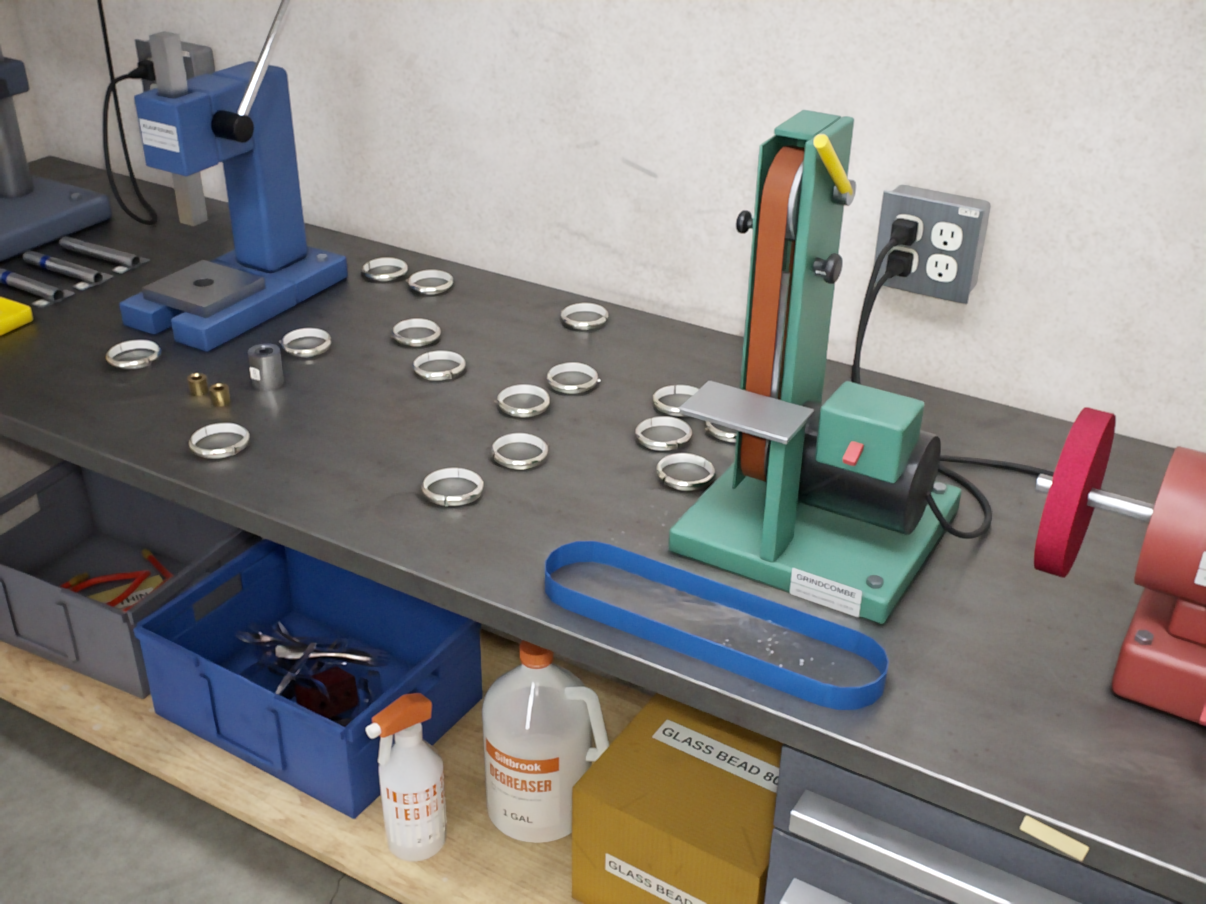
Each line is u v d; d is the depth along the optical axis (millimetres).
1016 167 1500
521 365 1691
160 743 1998
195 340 1705
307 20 1921
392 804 1761
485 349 1727
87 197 2051
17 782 2239
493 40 1776
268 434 1535
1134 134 1423
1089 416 1143
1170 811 1062
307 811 1887
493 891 1772
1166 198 1435
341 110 1964
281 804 1897
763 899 1586
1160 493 1095
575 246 1859
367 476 1462
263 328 1769
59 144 2322
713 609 1270
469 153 1880
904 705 1160
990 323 1599
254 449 1507
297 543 1387
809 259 1208
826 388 1651
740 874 1560
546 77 1760
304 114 2004
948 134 1522
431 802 1767
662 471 1480
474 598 1284
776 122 1622
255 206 1785
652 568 1300
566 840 1848
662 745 1725
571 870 1803
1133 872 1033
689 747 1722
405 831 1779
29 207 2011
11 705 2397
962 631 1249
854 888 1277
